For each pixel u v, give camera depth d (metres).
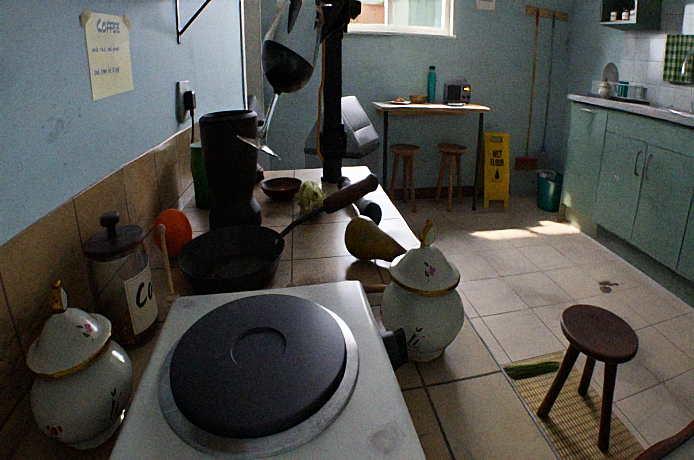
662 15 2.219
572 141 2.758
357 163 1.966
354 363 0.296
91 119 0.459
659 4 2.199
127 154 0.579
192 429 0.231
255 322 0.328
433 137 3.376
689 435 0.569
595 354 1.015
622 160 2.238
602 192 2.452
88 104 0.450
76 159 0.422
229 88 1.547
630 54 2.590
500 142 3.303
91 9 0.444
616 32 2.721
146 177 0.647
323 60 0.907
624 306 1.844
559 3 3.199
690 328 1.607
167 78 0.779
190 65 0.960
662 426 1.123
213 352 0.289
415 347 0.387
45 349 0.257
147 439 0.224
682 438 0.560
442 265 0.394
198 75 1.045
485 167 3.268
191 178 0.946
